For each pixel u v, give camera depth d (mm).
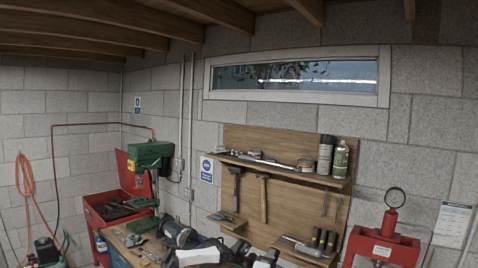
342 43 1069
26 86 1681
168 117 1952
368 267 1030
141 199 1779
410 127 910
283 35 1261
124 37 1567
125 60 2425
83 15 963
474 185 733
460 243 754
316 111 1180
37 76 1754
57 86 1930
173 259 844
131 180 2335
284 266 1342
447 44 775
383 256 799
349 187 1075
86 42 1694
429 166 861
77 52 1984
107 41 1475
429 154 860
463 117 759
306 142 1204
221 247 987
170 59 1900
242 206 1490
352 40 1036
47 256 1681
